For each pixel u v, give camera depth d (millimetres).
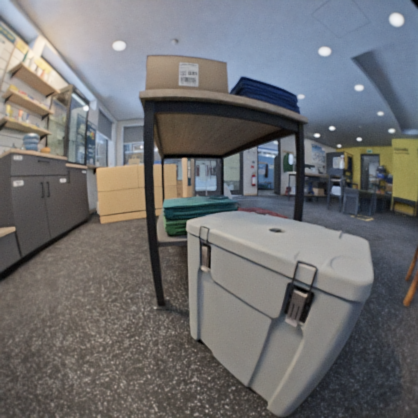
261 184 9536
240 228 326
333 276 143
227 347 328
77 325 431
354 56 1013
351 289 121
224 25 1225
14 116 625
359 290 114
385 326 273
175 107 492
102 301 601
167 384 303
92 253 1080
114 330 462
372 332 291
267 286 226
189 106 501
